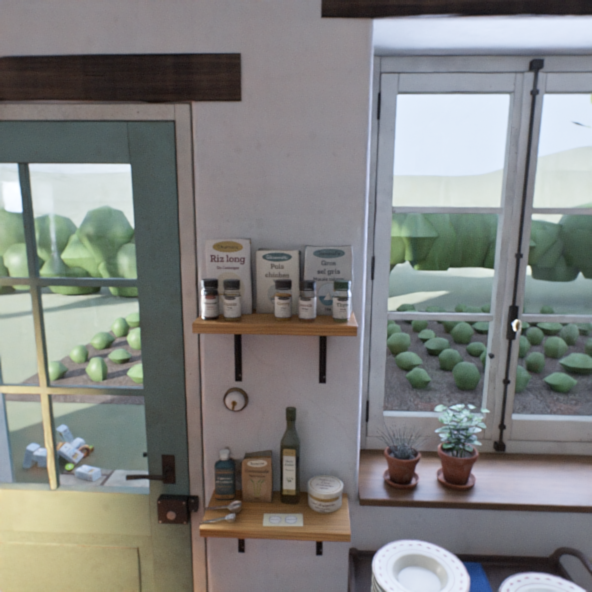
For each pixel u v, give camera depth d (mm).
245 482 1471
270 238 1392
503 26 1309
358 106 1312
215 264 1322
